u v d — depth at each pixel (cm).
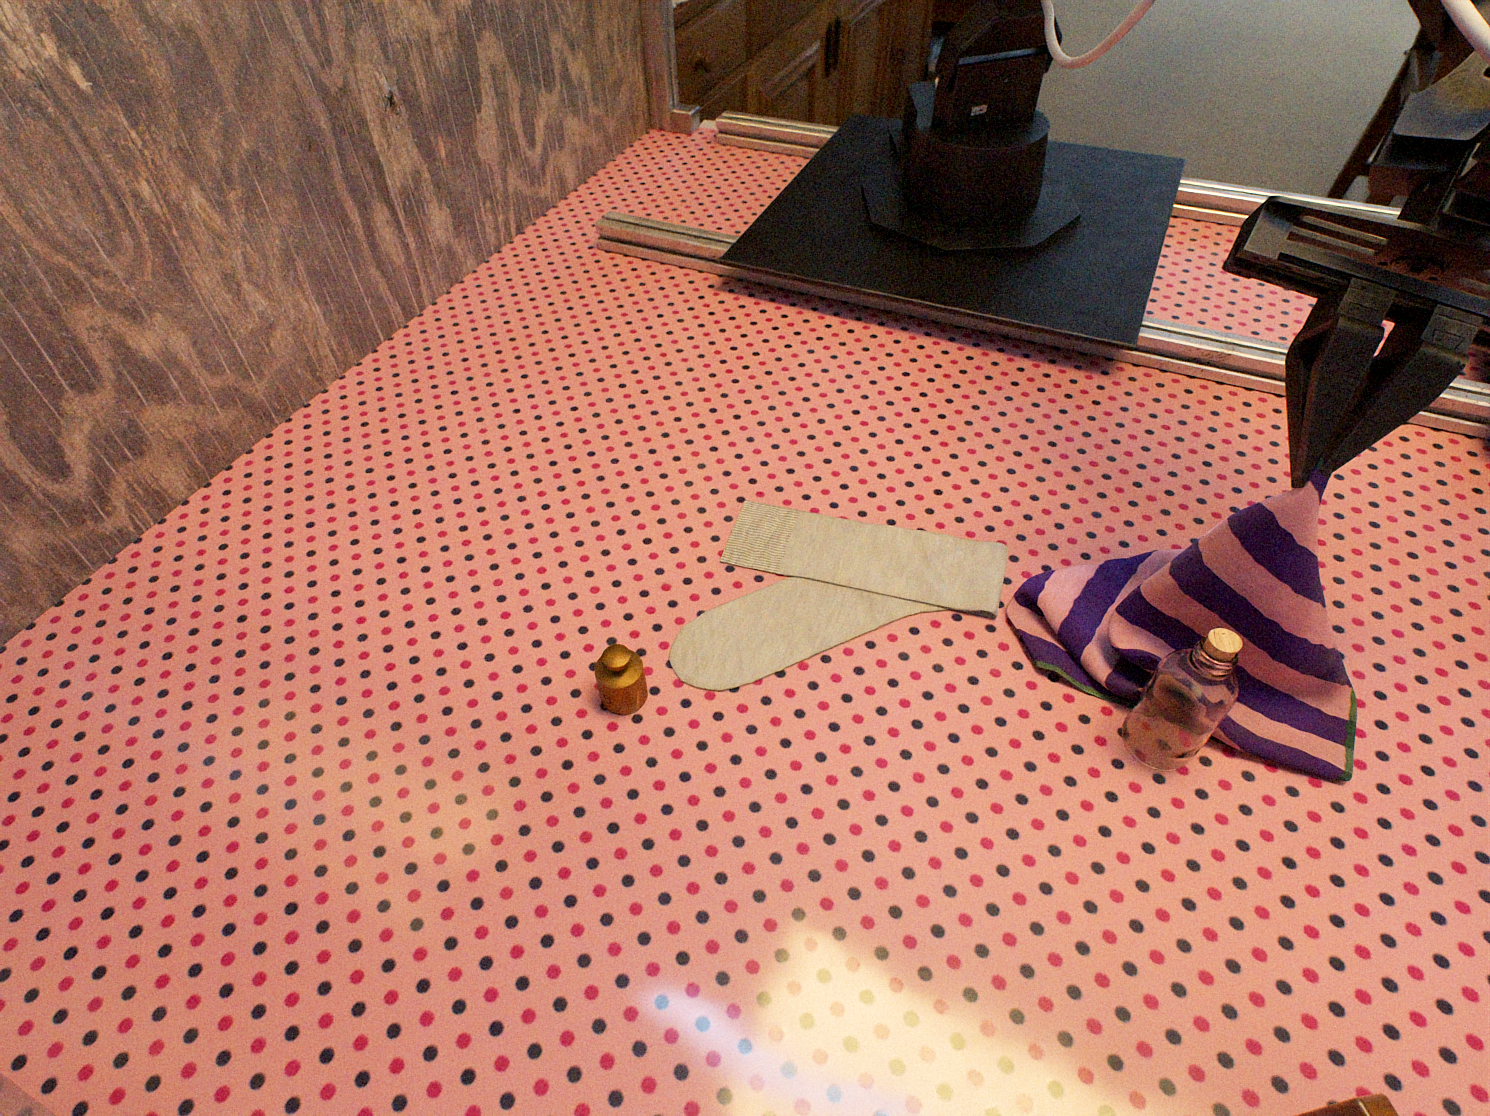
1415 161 38.5
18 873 46.8
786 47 172.7
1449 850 44.4
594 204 97.8
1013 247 78.7
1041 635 53.9
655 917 43.7
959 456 66.4
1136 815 46.3
